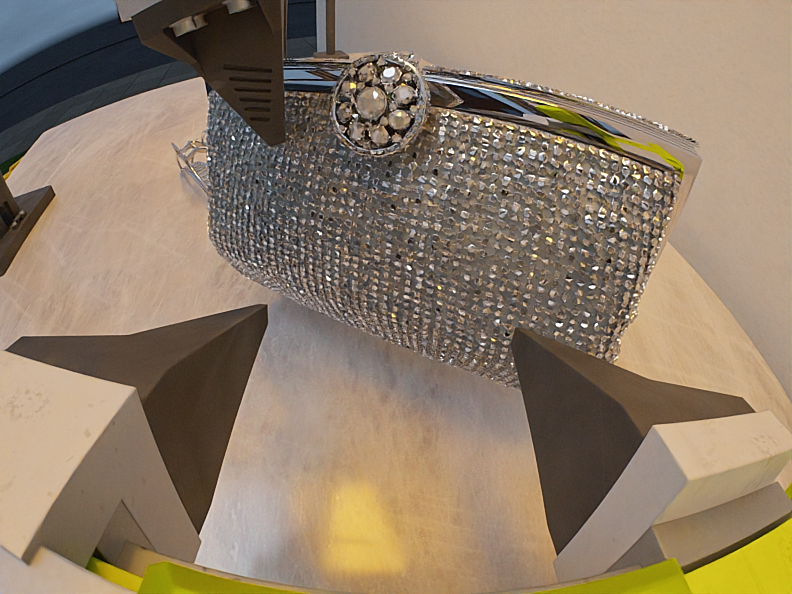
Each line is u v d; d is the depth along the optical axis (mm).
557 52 413
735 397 53
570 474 63
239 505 156
